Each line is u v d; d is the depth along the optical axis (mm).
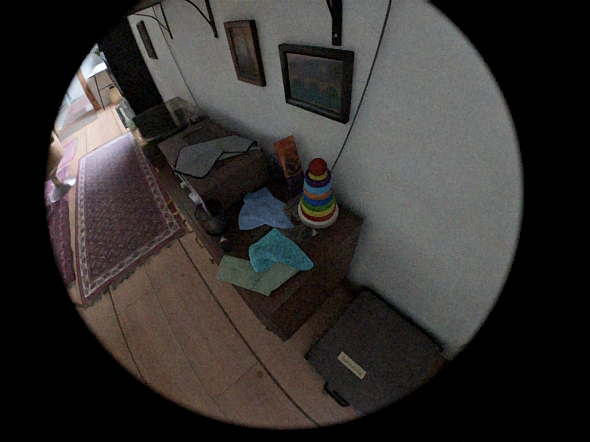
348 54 359
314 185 523
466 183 342
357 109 422
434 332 682
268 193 736
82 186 1991
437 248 477
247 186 715
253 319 1012
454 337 598
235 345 936
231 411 737
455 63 255
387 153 443
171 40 962
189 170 673
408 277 631
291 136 652
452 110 298
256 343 934
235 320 1016
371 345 699
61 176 2242
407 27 275
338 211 650
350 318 774
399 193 479
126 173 2022
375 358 668
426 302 626
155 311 1077
